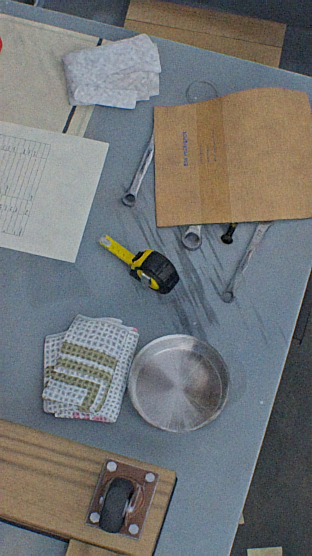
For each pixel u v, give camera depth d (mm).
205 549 1665
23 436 1674
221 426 1734
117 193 1877
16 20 2001
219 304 1806
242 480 1703
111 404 1721
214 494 1695
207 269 1828
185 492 1696
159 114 1921
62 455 1664
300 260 1834
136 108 1936
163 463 1713
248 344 1782
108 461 1656
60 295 1811
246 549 2516
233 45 2490
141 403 1734
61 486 1647
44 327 1792
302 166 1869
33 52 1976
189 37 2497
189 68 1966
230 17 2514
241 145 1857
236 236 1849
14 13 2008
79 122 1924
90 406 1701
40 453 1665
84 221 1857
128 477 1629
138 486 1617
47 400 1738
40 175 1887
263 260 1834
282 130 1856
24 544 1667
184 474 1707
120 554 1633
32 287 1816
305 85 1954
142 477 1648
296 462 2588
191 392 1741
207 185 1868
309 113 1901
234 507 1688
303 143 1873
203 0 2556
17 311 1801
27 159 1898
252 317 1798
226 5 2548
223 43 2492
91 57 1937
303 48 2525
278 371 1766
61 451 1666
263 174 1856
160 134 1907
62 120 1926
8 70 1963
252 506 2552
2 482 1649
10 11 2010
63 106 1936
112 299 1809
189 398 1737
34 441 1671
